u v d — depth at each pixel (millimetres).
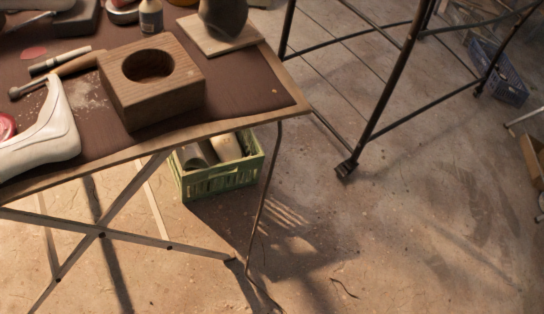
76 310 1580
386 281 1625
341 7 2164
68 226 1040
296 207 1717
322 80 1939
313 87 1921
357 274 1633
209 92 825
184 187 1605
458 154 1835
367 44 2053
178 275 1625
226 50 854
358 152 1610
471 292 1614
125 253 1650
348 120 1864
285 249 1661
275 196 1731
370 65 1994
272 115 811
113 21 890
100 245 1659
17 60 865
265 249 1660
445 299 1604
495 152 1862
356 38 2064
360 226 1696
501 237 1700
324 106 1885
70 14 844
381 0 2245
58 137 731
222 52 855
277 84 836
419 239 1684
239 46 859
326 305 1595
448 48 1945
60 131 734
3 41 892
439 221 1713
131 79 818
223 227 1686
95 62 833
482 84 1866
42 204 1386
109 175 1754
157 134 792
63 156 743
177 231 1679
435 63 2053
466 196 1759
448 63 2070
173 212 1704
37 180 763
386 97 1300
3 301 1587
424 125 1879
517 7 2535
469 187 1776
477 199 1758
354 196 1738
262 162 1604
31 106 817
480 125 1915
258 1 2031
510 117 1976
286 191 1739
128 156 778
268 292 1608
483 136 1890
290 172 1767
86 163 773
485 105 1978
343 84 1937
